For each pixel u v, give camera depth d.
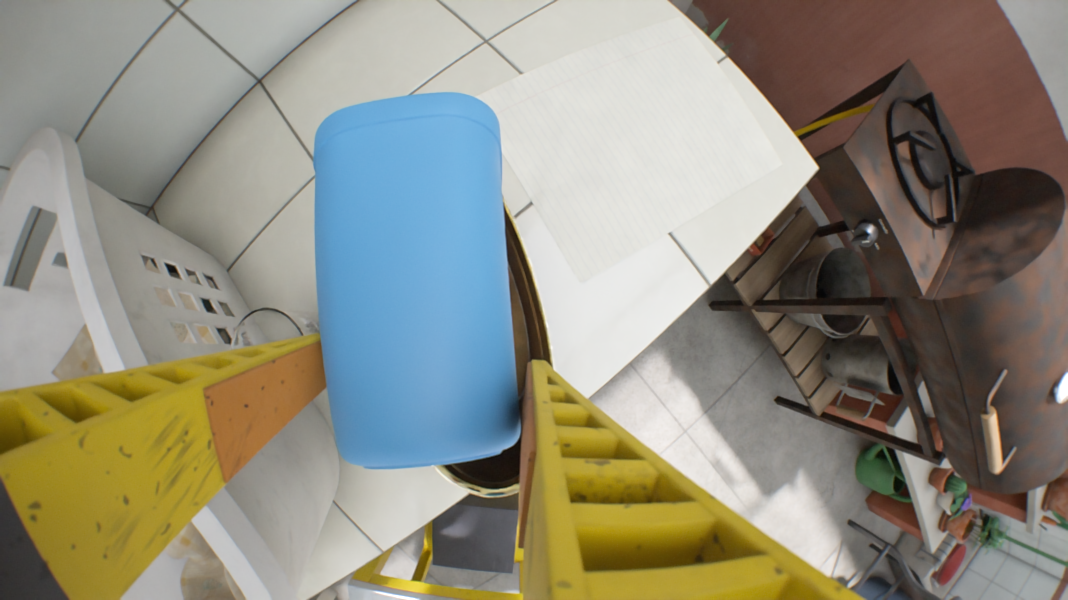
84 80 0.150
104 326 0.112
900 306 0.442
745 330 1.154
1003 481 0.294
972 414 0.341
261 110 0.334
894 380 0.711
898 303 0.445
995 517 0.750
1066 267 0.173
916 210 0.368
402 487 0.330
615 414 1.137
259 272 0.331
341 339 0.078
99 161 0.218
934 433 0.666
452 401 0.076
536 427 0.057
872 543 1.151
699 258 0.343
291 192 0.334
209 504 0.115
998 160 0.435
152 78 0.215
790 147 0.349
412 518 0.330
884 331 0.493
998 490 0.306
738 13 0.879
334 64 0.338
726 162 0.345
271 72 0.336
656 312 0.340
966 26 0.331
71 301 0.222
